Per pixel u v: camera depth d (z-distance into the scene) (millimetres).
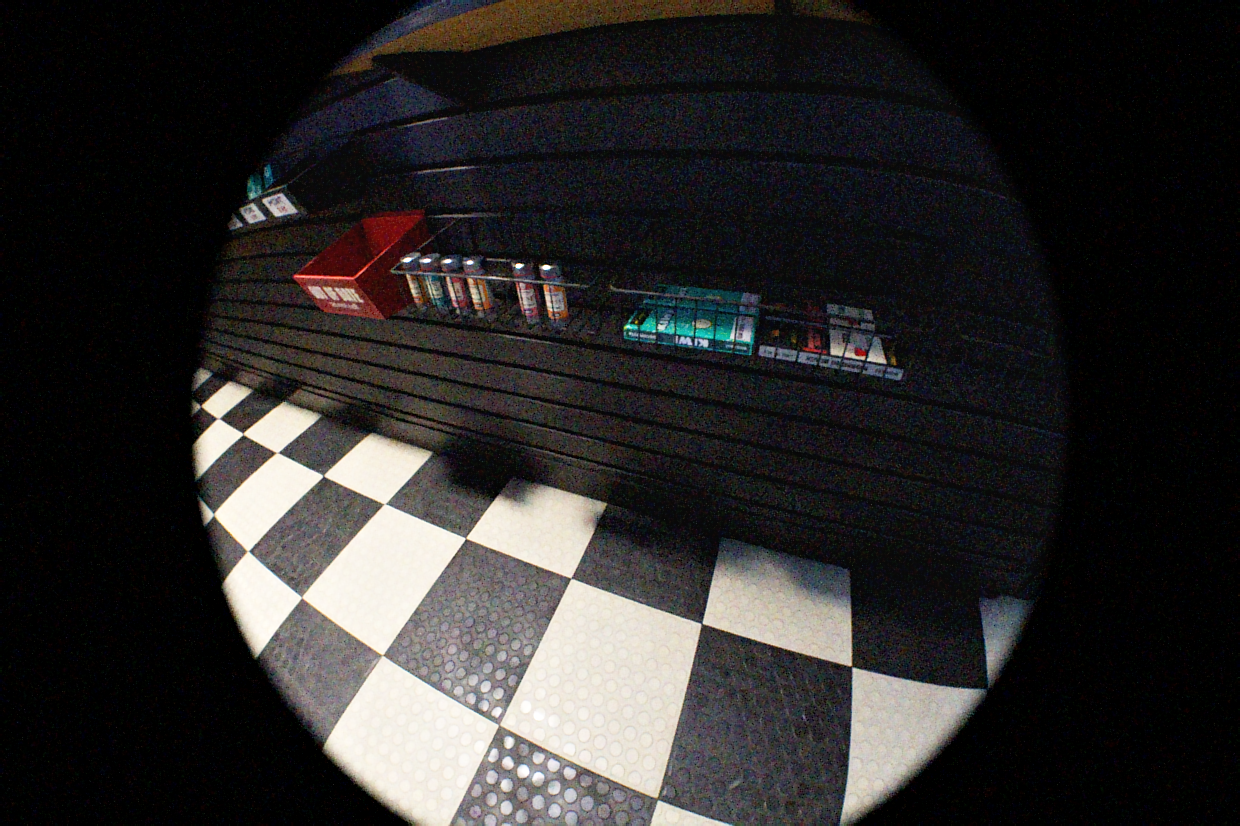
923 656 671
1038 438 521
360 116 620
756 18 395
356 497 1051
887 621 734
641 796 551
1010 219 393
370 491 1068
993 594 721
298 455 1195
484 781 565
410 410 1105
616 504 995
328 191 636
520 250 675
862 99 396
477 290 534
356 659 713
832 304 505
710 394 707
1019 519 609
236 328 1297
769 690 662
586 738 619
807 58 392
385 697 661
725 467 817
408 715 640
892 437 641
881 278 499
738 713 638
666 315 498
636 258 610
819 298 546
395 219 726
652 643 741
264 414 1387
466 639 754
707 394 709
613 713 649
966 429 566
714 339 435
